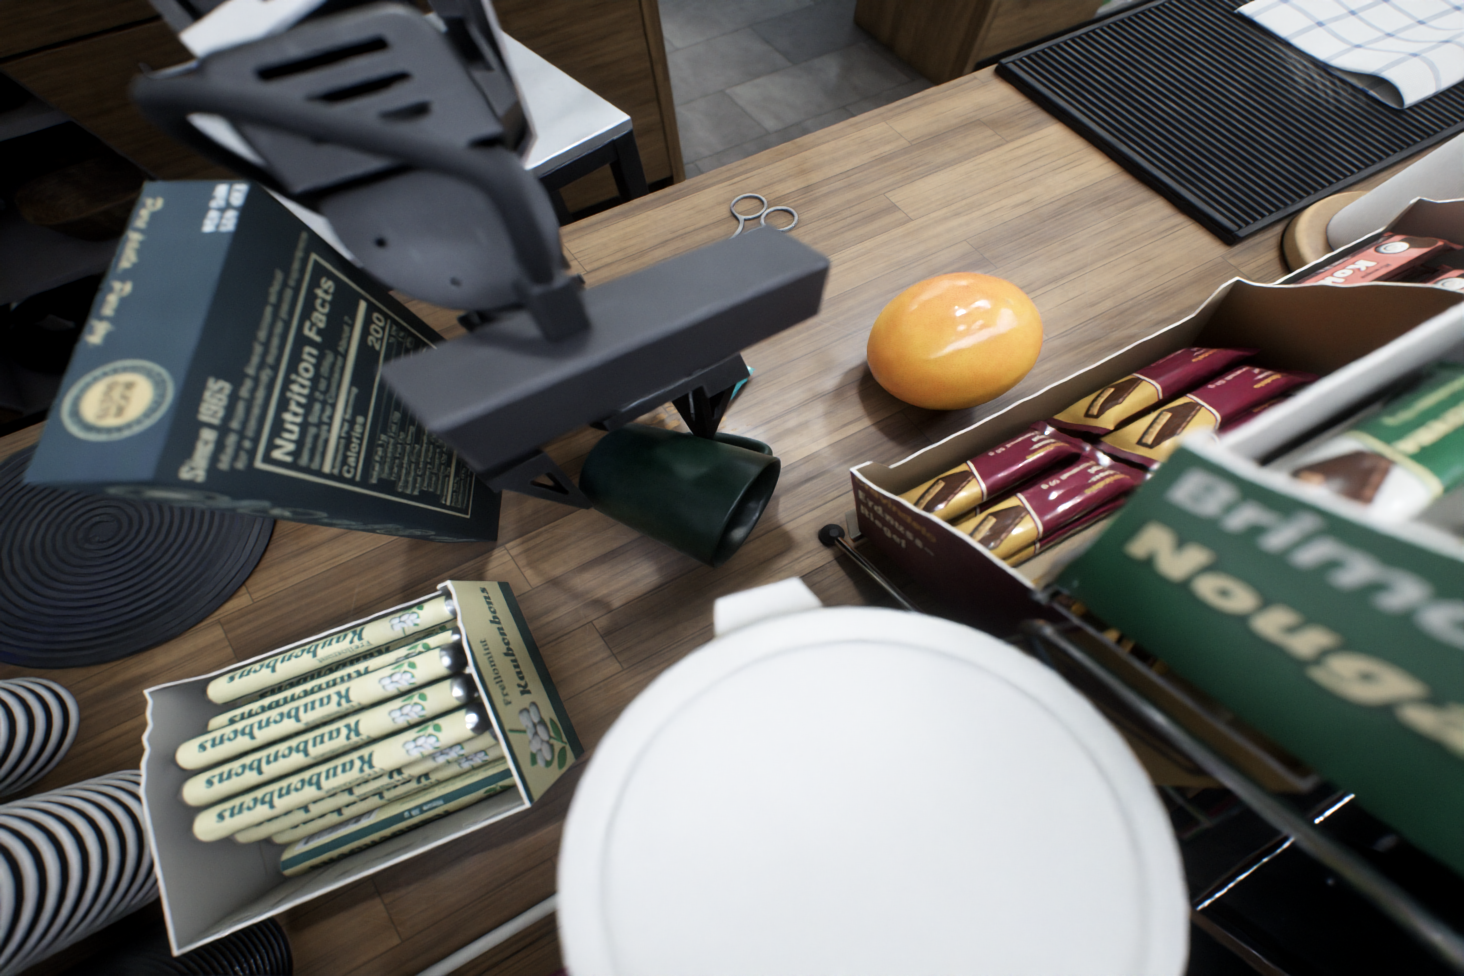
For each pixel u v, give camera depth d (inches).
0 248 39.59
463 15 5.81
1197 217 15.79
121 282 6.02
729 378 10.03
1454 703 2.87
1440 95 17.20
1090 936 4.38
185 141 4.40
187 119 4.20
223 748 8.71
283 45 4.08
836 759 4.78
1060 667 6.29
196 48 5.07
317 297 7.50
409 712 8.92
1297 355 10.49
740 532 12.45
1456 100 17.16
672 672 4.99
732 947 4.33
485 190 3.34
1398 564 2.64
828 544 12.61
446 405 4.28
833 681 5.00
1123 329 14.65
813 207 15.93
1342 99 17.09
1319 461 4.55
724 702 4.93
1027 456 10.09
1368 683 3.24
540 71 24.42
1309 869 8.48
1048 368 14.23
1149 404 10.48
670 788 4.69
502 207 3.43
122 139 32.86
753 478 9.61
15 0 26.24
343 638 9.94
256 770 8.61
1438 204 11.52
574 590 12.19
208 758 8.71
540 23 37.79
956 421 13.69
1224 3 18.65
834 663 5.05
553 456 13.25
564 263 8.08
